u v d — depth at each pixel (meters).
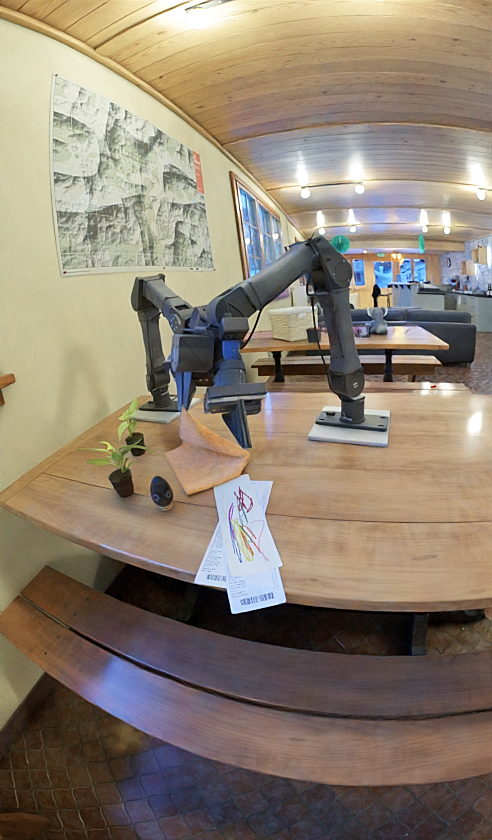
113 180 0.990
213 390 0.478
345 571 0.369
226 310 0.477
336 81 1.032
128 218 1.133
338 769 0.249
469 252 6.431
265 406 0.959
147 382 0.981
